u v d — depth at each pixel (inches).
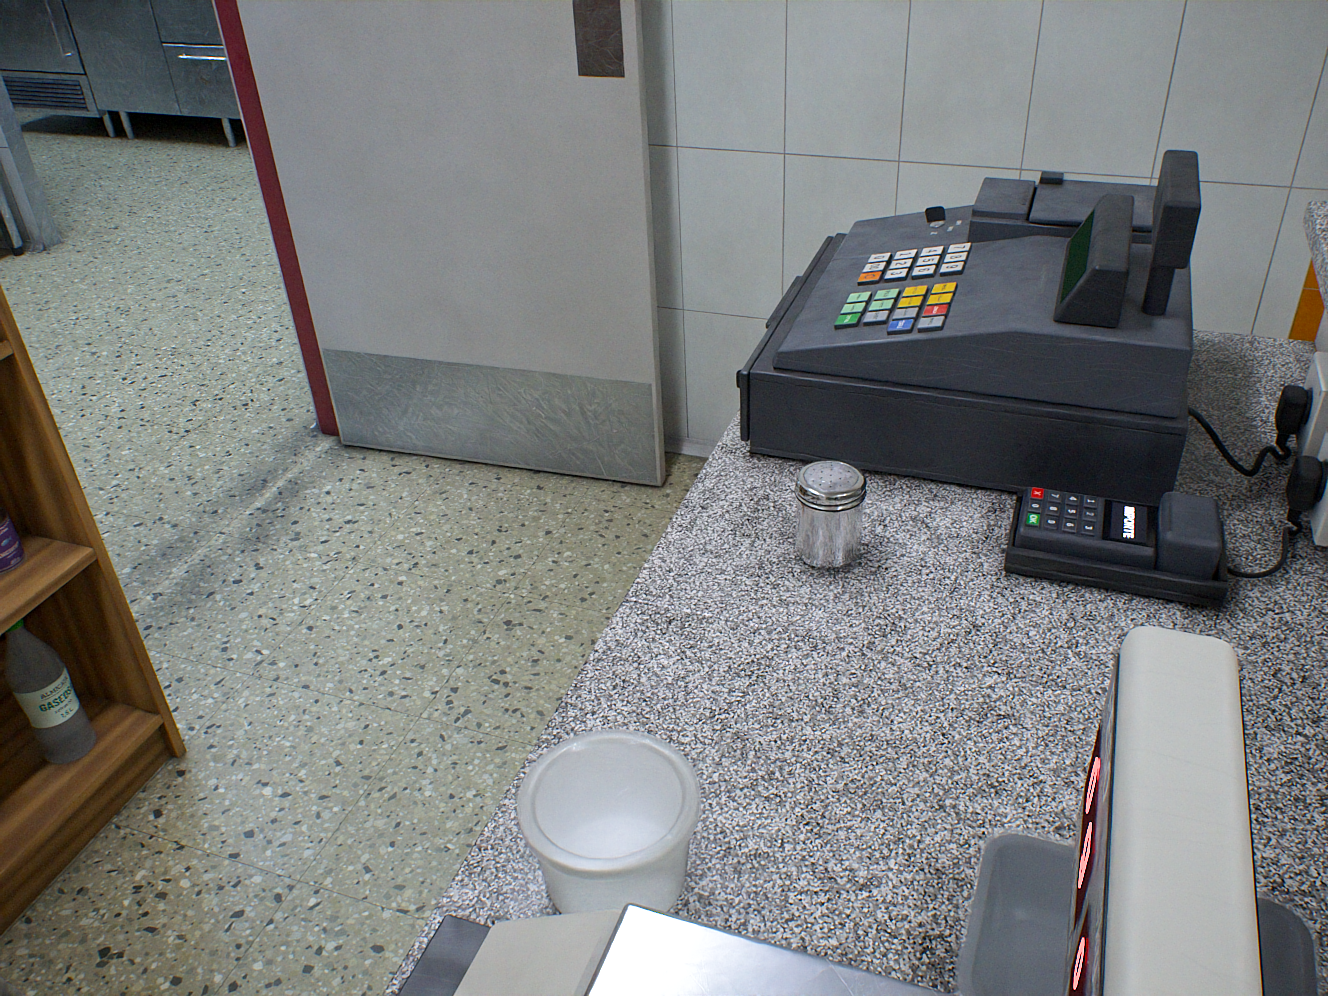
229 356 140.91
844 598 40.18
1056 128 88.83
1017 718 35.01
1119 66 84.96
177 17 200.80
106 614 77.31
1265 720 34.50
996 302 43.92
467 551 104.71
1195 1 81.04
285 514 111.11
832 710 35.64
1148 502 43.03
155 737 82.92
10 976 69.97
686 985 23.32
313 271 109.75
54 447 69.42
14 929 72.79
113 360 141.40
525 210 99.34
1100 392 41.74
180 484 116.55
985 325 42.39
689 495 46.03
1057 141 89.32
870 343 43.90
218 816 79.81
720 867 30.91
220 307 153.57
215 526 109.91
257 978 69.11
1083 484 43.56
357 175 102.40
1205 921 11.22
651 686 36.90
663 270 107.68
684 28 94.60
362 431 119.27
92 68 213.32
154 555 106.34
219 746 85.45
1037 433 43.07
